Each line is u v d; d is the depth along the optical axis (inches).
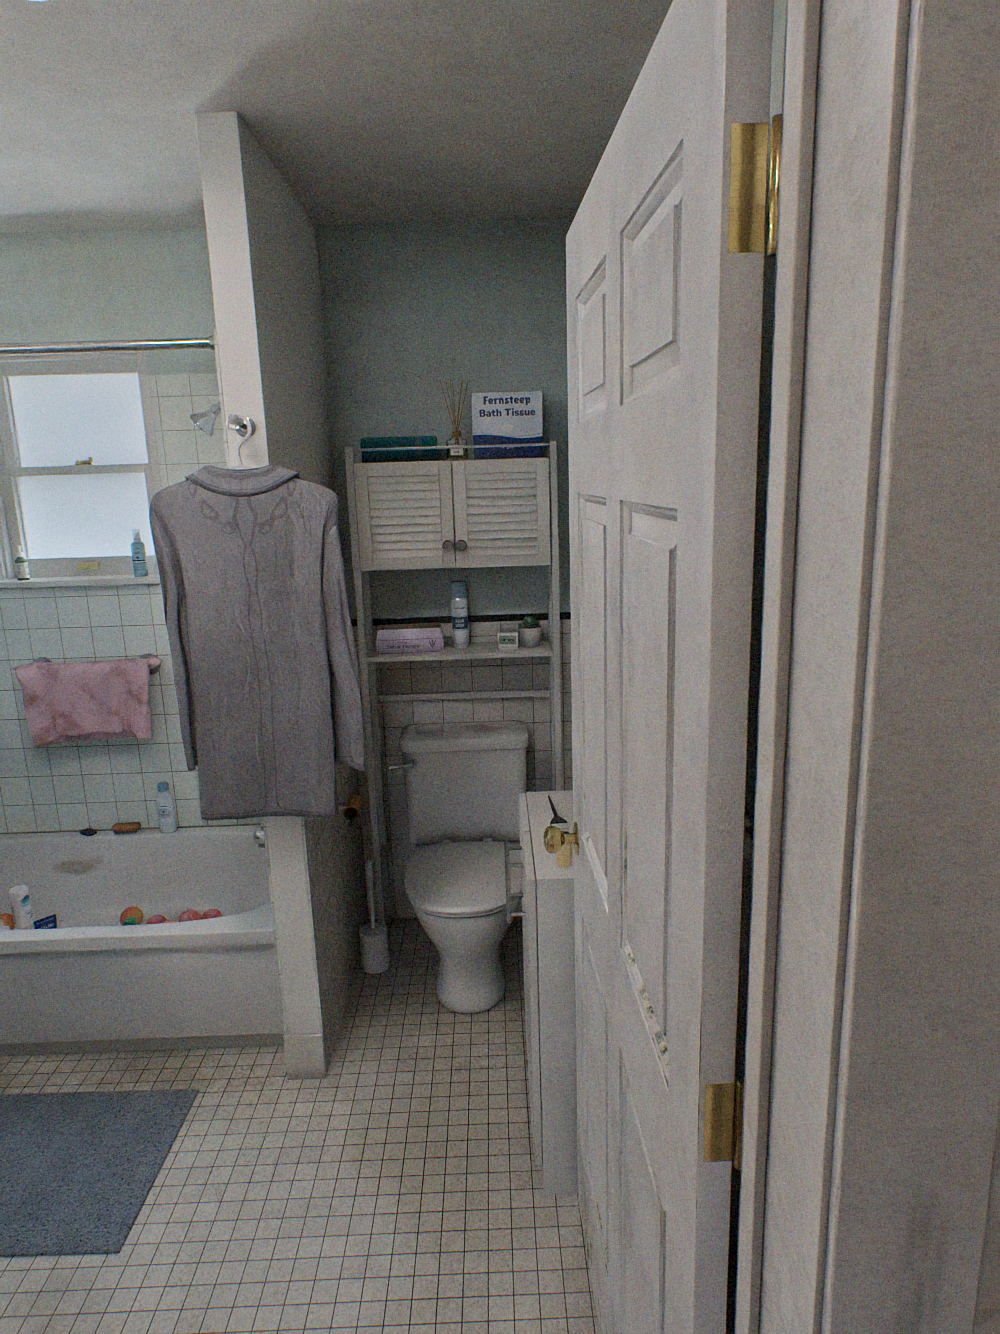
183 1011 96.05
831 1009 22.59
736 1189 52.48
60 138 76.56
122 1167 81.36
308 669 80.23
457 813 113.57
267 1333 65.35
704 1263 33.50
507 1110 87.43
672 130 29.83
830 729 22.02
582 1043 67.70
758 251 25.20
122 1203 77.29
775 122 24.20
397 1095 90.02
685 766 31.68
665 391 32.35
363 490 103.42
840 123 20.18
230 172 72.97
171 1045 98.25
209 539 77.31
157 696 117.67
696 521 28.84
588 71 66.78
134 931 94.19
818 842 23.11
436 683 118.10
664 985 37.61
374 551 105.53
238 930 93.73
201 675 79.81
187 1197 77.99
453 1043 97.97
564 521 113.70
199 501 76.27
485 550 105.63
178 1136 85.30
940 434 18.74
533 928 71.09
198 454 110.50
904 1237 23.64
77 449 114.81
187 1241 73.48
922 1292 24.08
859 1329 24.34
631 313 38.40
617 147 39.45
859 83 19.11
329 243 105.43
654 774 37.58
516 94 70.46
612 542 45.01
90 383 112.95
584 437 53.35
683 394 29.82
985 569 19.44
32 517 114.91
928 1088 22.56
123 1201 77.50
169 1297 68.48
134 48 61.12
